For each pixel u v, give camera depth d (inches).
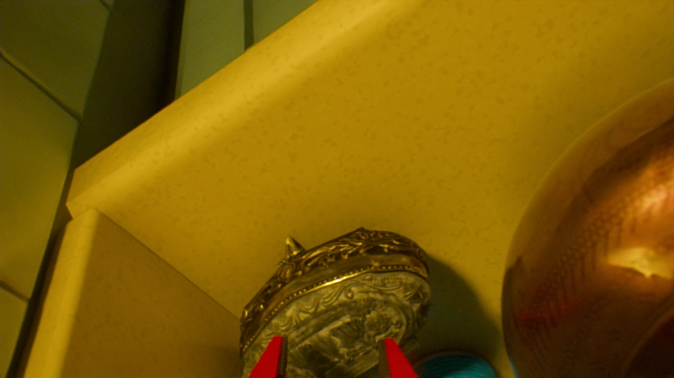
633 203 8.78
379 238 12.36
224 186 12.49
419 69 11.53
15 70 13.57
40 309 11.20
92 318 11.05
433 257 13.84
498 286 14.42
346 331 12.09
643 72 11.92
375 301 11.87
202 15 17.70
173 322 12.56
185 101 12.51
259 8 16.87
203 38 16.77
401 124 12.08
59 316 10.76
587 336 9.36
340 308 11.89
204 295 13.74
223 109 11.75
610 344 9.23
